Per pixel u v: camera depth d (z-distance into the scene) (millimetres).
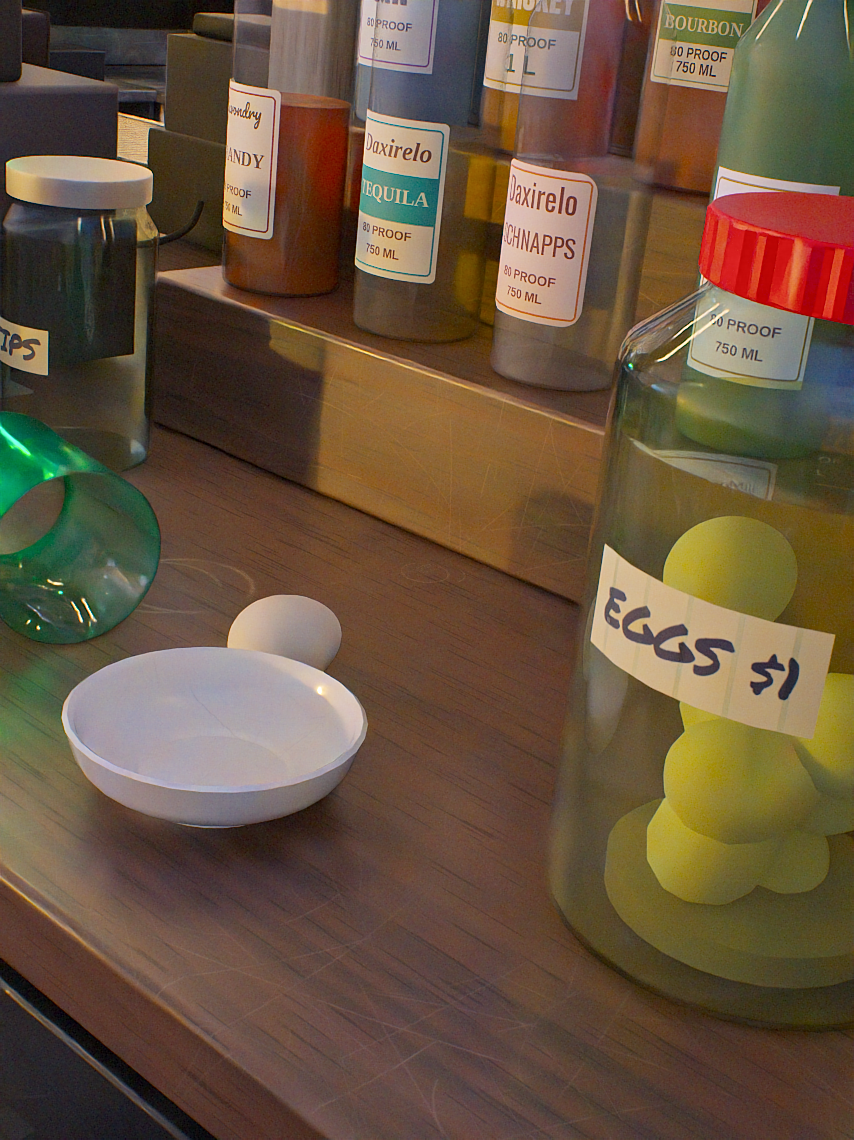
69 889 563
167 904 561
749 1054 516
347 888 581
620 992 540
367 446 926
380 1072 491
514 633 805
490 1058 502
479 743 694
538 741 701
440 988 532
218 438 1018
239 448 1006
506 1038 512
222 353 997
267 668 678
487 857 610
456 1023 516
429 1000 526
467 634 798
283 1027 506
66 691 700
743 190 744
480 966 546
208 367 1010
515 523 861
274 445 982
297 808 597
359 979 532
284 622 699
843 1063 517
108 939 539
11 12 1052
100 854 586
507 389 857
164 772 633
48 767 639
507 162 958
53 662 725
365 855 603
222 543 878
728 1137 479
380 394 910
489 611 828
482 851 613
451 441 880
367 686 734
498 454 858
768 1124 486
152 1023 520
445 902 579
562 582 847
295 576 845
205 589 818
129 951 534
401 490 915
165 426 1056
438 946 554
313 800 601
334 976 533
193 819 583
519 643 794
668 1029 524
